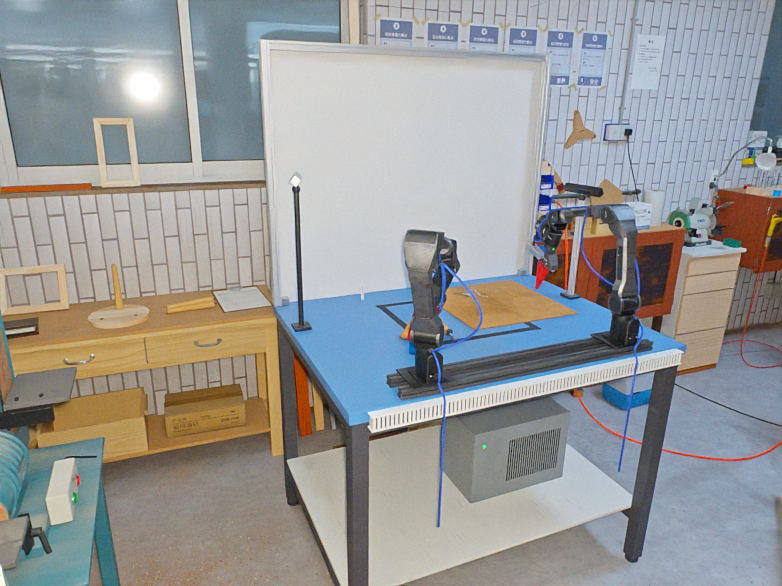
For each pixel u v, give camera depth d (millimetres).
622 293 1822
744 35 3653
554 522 2094
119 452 2558
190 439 2692
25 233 2501
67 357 2333
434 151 2335
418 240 1407
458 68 2269
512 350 1882
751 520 2466
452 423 2239
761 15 3654
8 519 1161
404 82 2200
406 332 1929
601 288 3292
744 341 4295
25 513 1294
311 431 3026
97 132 2559
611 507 2175
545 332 2030
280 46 1960
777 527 2428
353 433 1524
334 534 2020
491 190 2498
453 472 2280
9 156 2484
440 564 1898
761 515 2497
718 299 3652
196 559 2213
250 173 2919
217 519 2422
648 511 2163
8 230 2474
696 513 2503
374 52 2091
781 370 3843
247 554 2241
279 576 2142
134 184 2627
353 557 1653
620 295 1818
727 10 3544
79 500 1383
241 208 2812
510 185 2529
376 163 2253
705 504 2559
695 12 3462
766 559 2258
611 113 3454
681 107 3638
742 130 3895
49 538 1264
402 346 1899
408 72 2194
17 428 1451
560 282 3166
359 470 1569
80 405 2716
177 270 2787
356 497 1592
